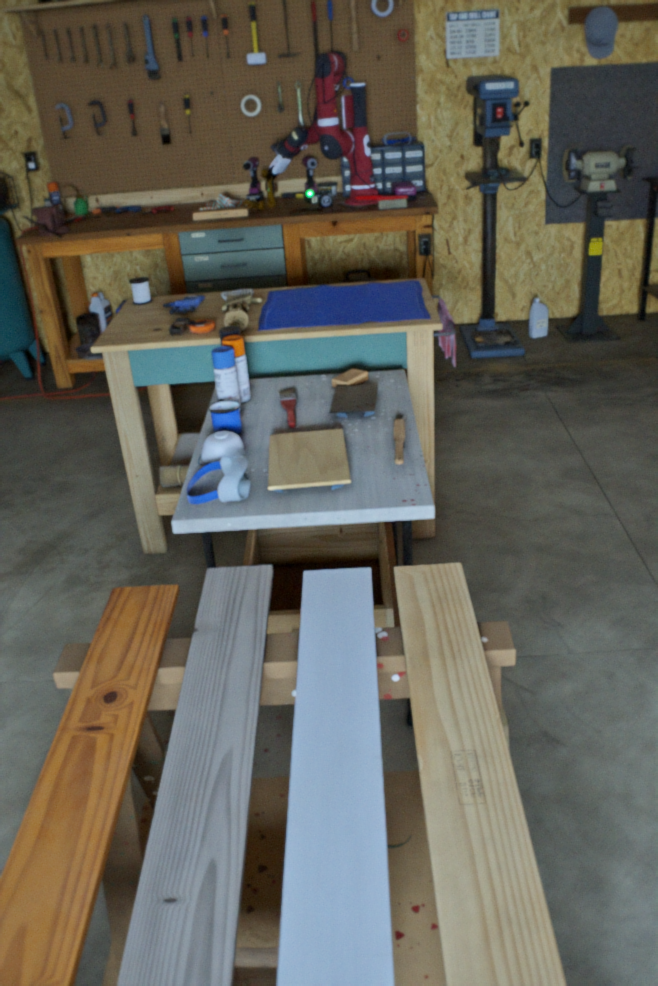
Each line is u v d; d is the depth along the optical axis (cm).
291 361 290.7
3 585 316.3
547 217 515.3
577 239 521.9
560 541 316.9
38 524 355.7
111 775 130.1
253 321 298.9
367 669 148.0
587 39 462.2
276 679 159.4
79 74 474.0
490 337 510.2
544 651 262.7
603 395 434.2
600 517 329.9
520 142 456.1
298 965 100.9
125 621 165.1
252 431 240.0
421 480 207.5
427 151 497.2
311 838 117.4
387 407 248.5
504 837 115.2
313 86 477.8
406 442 226.9
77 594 307.9
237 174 501.3
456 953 100.8
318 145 493.4
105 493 376.3
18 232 519.6
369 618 160.8
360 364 291.3
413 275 522.3
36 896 111.6
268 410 252.6
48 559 330.5
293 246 458.6
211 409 238.0
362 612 162.6
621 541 313.9
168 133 486.0
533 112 486.3
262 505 202.0
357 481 209.3
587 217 487.6
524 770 221.4
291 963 101.2
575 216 514.9
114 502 368.3
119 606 169.7
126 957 103.1
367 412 244.2
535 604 284.1
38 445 427.6
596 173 469.9
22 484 390.0
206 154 495.7
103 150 494.3
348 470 208.2
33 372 526.9
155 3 456.6
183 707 142.6
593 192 470.1
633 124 488.8
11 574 322.7
